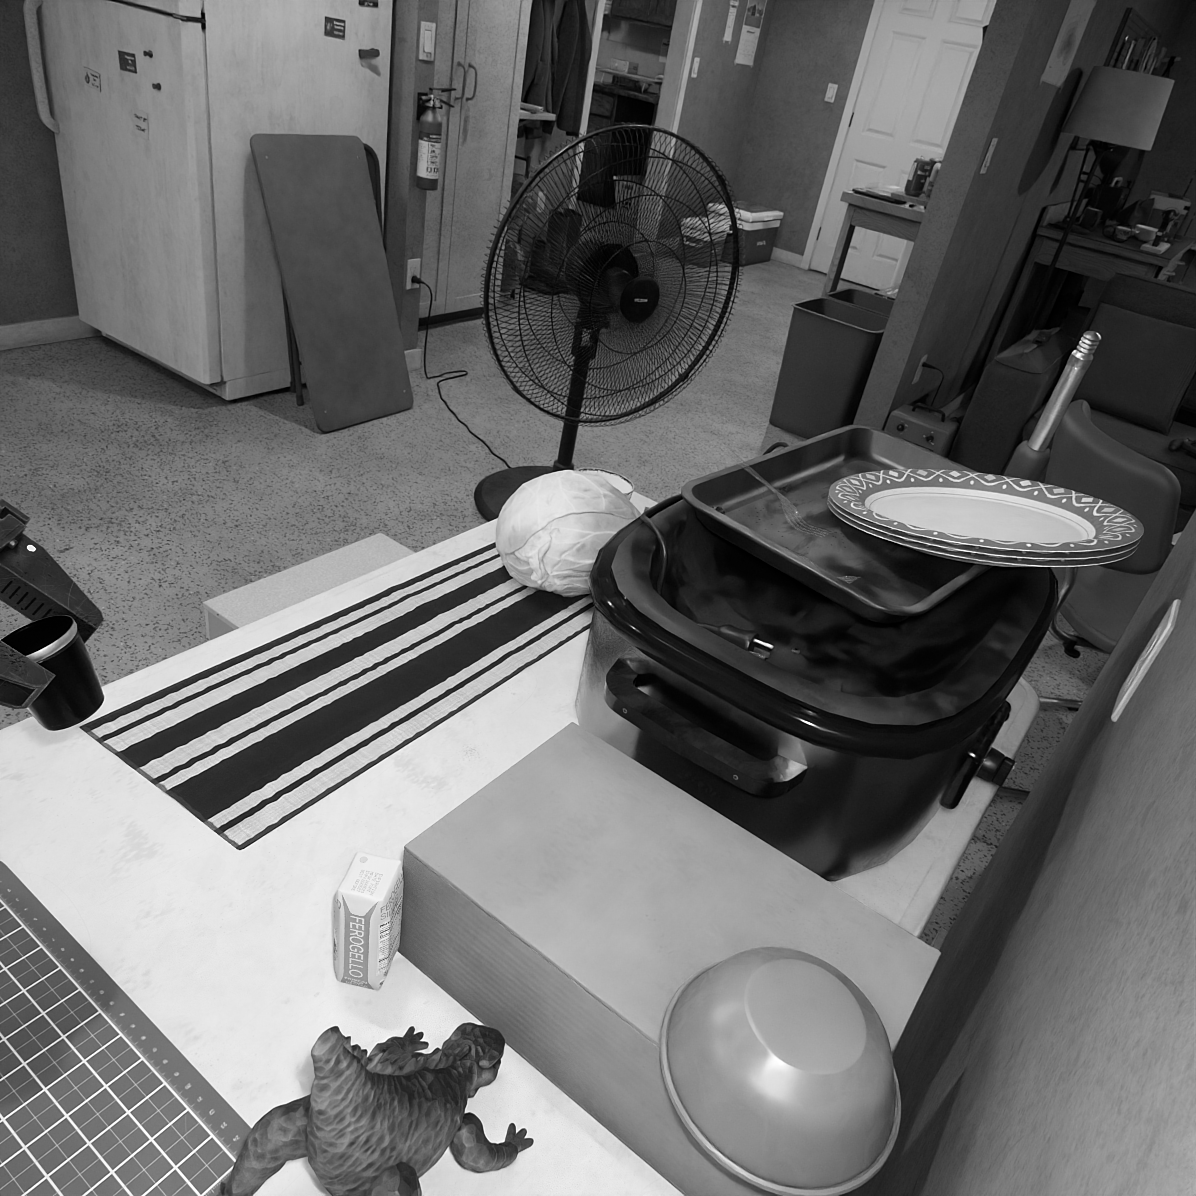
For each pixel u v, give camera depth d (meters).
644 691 0.813
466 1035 0.616
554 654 1.083
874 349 3.718
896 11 6.208
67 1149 0.562
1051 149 3.981
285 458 2.992
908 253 5.587
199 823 0.789
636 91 7.541
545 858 0.667
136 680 0.925
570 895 0.643
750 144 7.080
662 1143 0.596
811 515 1.033
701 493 0.980
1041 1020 0.518
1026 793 2.149
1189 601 0.808
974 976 0.933
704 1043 0.525
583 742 0.780
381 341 3.348
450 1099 0.557
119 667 2.021
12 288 3.272
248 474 2.859
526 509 1.131
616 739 0.860
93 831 0.764
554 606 1.167
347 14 2.971
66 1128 0.572
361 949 0.656
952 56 6.121
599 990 0.584
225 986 0.670
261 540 2.553
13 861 0.727
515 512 1.140
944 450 3.498
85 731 0.853
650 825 0.712
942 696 0.768
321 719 0.919
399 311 3.683
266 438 3.090
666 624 0.789
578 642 1.112
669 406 4.029
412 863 0.657
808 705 0.727
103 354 3.448
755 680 0.744
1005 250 4.102
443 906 0.653
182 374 3.328
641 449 3.566
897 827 0.803
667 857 0.688
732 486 1.018
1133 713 0.790
